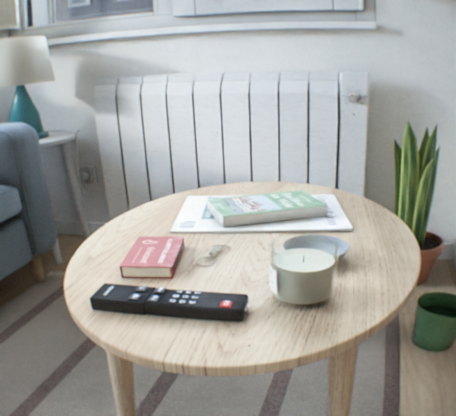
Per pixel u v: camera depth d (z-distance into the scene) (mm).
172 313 512
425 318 964
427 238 1348
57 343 1057
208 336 477
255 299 554
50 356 1002
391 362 954
